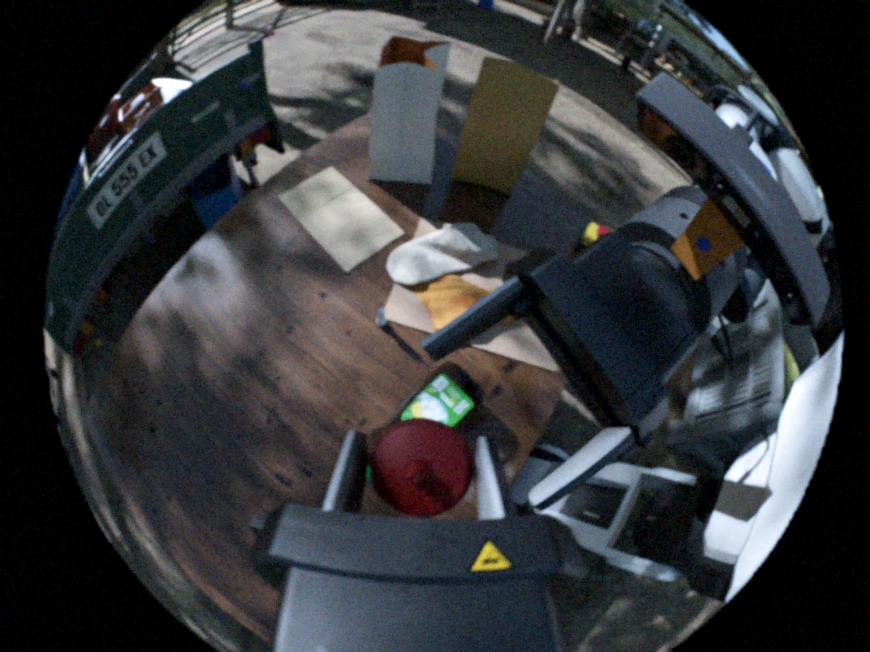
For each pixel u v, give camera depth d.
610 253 0.158
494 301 0.167
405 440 0.150
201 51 2.463
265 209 0.642
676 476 0.376
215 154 0.861
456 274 0.652
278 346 0.538
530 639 0.053
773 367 0.815
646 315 0.146
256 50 0.668
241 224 0.618
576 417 1.344
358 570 0.072
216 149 0.850
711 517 0.206
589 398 0.174
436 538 0.086
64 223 0.327
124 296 1.132
